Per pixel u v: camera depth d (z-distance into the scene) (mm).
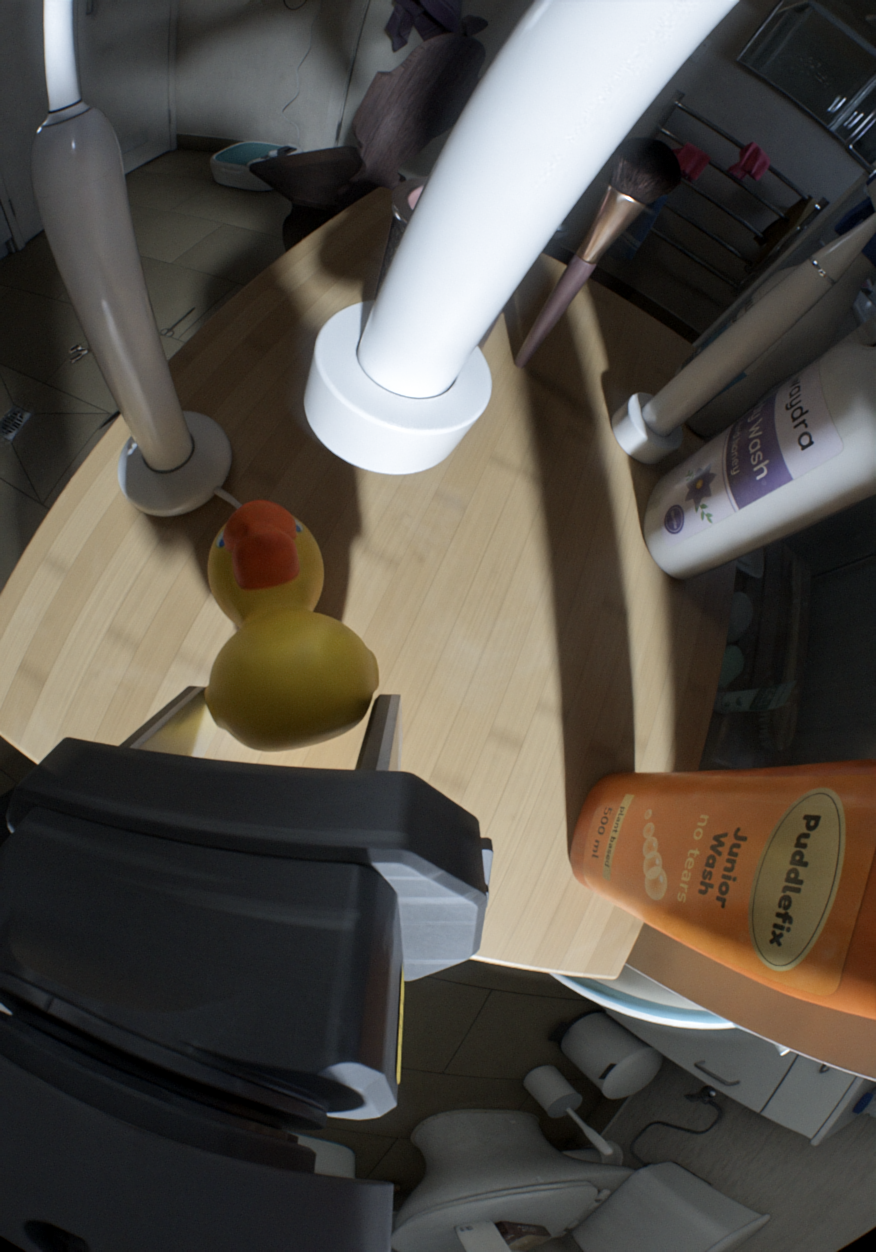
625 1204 320
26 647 180
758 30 350
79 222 72
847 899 73
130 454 201
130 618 200
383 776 93
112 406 1017
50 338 1013
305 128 1279
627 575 275
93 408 1002
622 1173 415
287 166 825
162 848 71
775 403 187
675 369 351
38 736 172
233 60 927
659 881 148
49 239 74
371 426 108
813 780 110
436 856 78
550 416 294
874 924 61
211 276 1202
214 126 1280
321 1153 561
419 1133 668
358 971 53
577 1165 459
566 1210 325
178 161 1363
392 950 64
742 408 288
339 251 296
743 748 616
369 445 115
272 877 69
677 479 262
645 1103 678
